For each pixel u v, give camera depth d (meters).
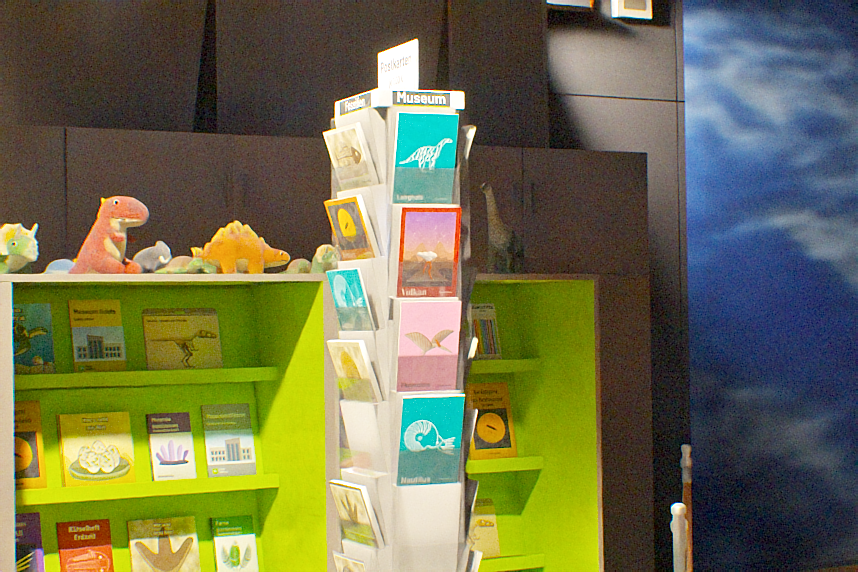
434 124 2.908
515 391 5.649
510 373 5.669
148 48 7.282
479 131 8.109
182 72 7.358
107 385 4.795
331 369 4.840
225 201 6.730
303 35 7.653
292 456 4.986
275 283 5.083
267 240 6.853
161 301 5.038
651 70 9.115
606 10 8.975
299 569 4.952
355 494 2.929
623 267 7.738
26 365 4.768
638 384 7.765
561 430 5.443
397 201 2.913
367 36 7.817
